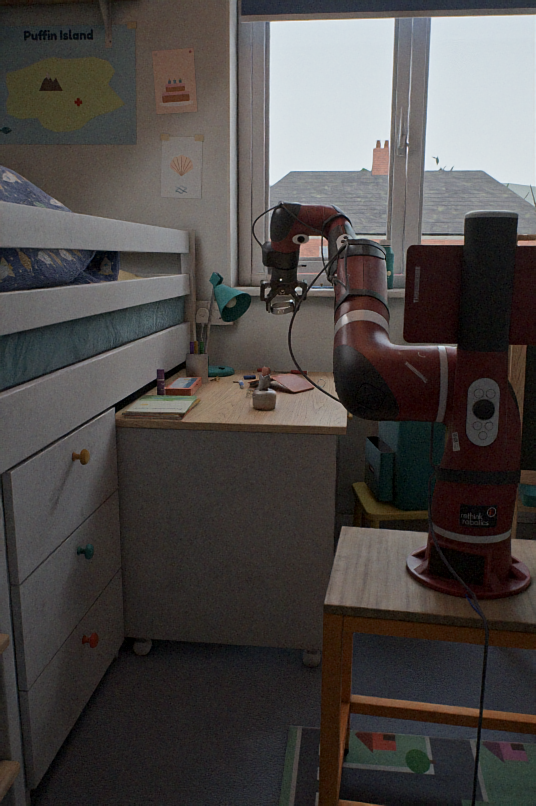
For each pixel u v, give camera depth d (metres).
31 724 1.313
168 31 2.403
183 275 2.407
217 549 1.801
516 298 1.133
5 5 2.438
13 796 1.199
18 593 1.254
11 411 1.202
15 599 1.257
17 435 1.227
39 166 2.546
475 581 1.136
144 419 1.752
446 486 1.159
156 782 1.430
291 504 1.753
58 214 1.369
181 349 2.409
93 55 2.445
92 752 1.515
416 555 1.252
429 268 1.138
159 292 2.111
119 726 1.601
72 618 1.502
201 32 2.392
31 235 1.257
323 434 1.708
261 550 1.788
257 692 1.733
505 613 1.074
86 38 2.436
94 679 1.647
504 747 1.525
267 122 2.607
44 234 1.310
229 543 1.794
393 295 2.468
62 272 1.398
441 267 1.135
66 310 1.423
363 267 1.415
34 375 1.339
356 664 1.856
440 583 1.151
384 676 1.803
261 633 1.835
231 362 2.615
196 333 2.607
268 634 1.834
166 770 1.464
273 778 1.444
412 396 1.183
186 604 1.843
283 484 1.745
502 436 1.128
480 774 1.446
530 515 2.504
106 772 1.457
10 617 1.264
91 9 2.416
